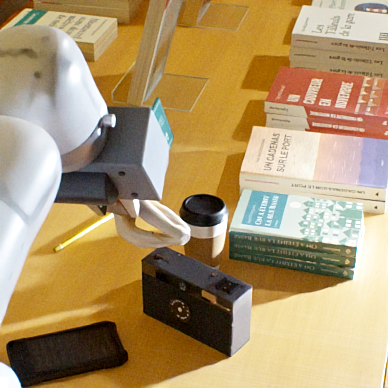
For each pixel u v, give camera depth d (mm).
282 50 1951
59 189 775
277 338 1209
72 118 684
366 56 1750
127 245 1377
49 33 667
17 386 607
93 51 1891
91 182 767
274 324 1232
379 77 1768
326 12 1848
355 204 1371
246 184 1470
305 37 1761
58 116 670
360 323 1233
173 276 1178
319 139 1550
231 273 1323
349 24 1800
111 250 1367
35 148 609
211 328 1177
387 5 2000
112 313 1249
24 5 4293
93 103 709
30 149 606
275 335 1214
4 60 657
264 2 2174
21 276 1314
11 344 1184
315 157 1503
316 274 1321
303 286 1298
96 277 1314
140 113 763
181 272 1181
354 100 1628
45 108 659
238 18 2093
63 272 1323
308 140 1547
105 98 1767
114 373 1154
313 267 1317
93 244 1379
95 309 1256
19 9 4253
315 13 1844
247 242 1322
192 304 1179
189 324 1201
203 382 1142
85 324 1230
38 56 655
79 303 1266
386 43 1728
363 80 1692
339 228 1322
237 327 1165
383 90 1660
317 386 1136
